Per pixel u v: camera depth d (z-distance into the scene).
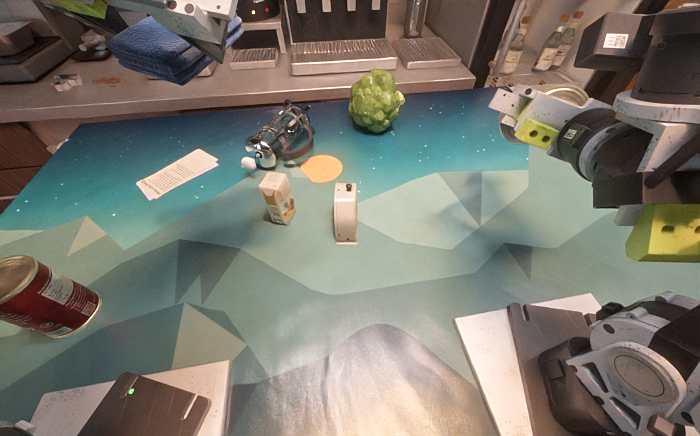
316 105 0.805
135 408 0.317
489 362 0.356
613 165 0.203
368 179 0.597
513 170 0.615
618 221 0.199
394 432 0.318
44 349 0.377
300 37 1.026
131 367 0.363
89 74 0.970
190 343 0.382
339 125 0.736
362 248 0.482
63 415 0.321
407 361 0.366
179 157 0.650
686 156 0.150
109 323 0.400
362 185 0.585
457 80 0.937
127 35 0.242
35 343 0.382
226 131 0.720
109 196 0.567
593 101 0.263
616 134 0.221
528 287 0.433
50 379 0.354
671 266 0.456
